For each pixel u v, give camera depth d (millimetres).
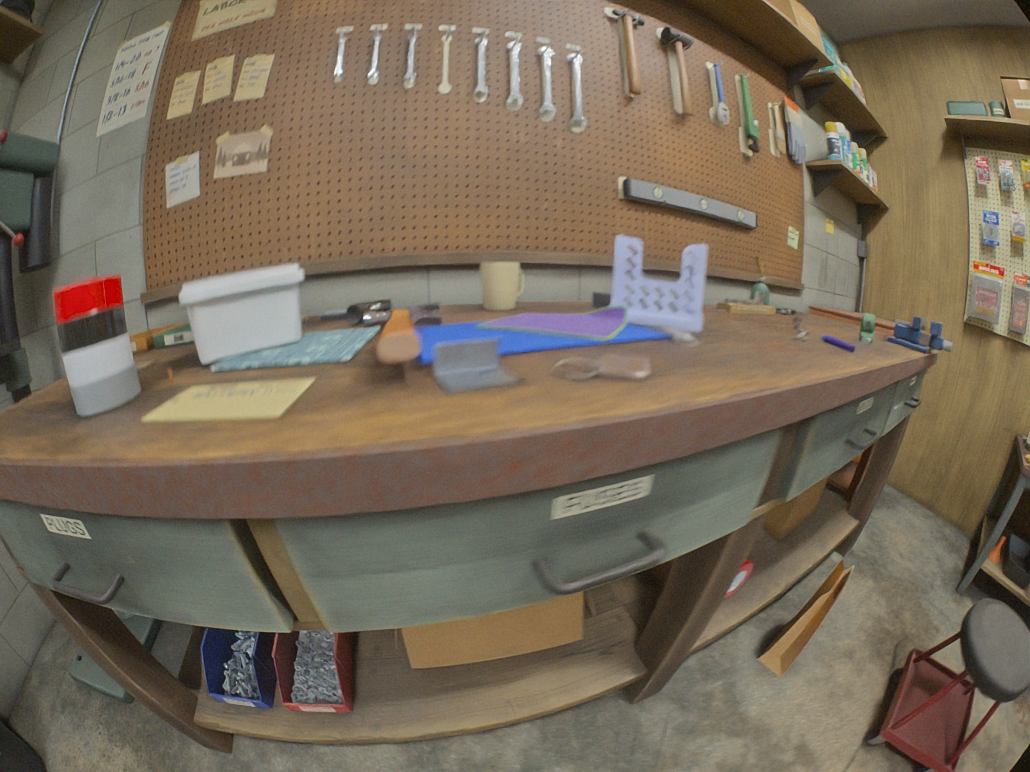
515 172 787
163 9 293
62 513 143
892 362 407
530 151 777
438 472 203
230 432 196
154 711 272
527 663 643
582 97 753
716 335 524
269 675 495
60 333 163
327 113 618
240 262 675
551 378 304
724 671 660
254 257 683
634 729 560
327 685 516
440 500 210
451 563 260
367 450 189
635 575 882
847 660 515
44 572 137
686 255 513
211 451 170
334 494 190
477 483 212
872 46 622
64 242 447
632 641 674
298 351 394
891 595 638
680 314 547
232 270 674
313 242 717
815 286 1253
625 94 772
